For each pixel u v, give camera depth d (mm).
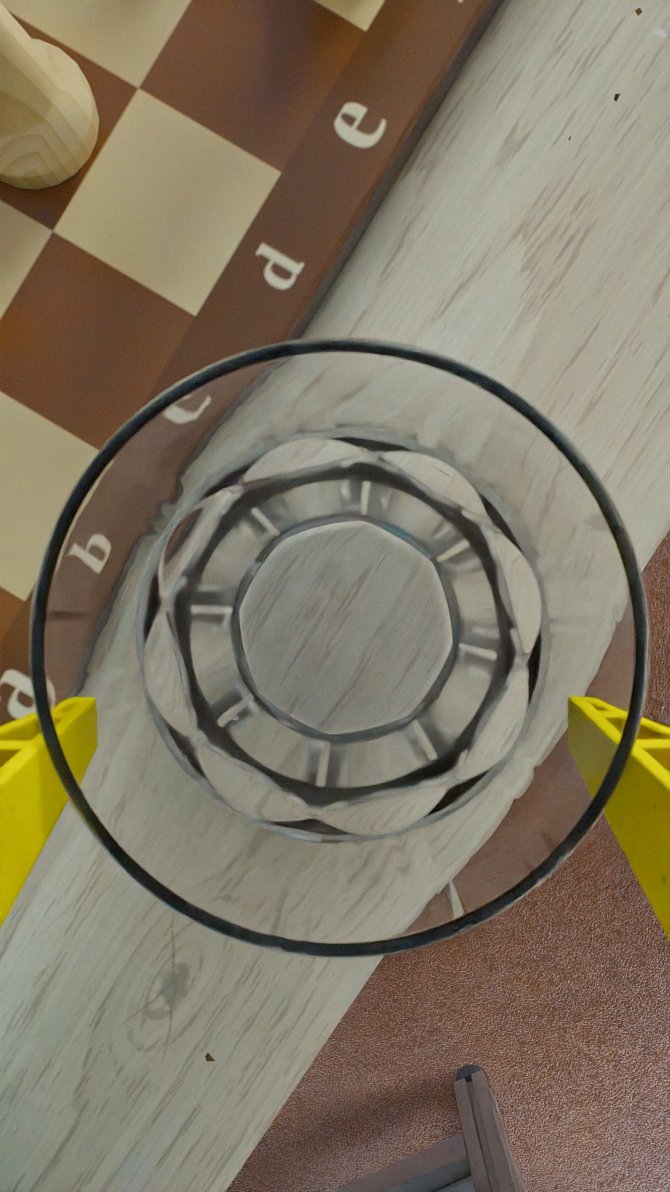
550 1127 936
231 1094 192
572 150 193
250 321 181
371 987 939
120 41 181
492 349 193
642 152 193
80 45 181
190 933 193
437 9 181
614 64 193
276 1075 192
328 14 181
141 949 193
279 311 181
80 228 181
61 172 178
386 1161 937
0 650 181
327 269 181
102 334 181
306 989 192
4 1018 193
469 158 193
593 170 193
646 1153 934
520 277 193
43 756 106
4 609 181
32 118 166
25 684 180
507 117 193
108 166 181
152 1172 192
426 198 193
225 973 193
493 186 193
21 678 180
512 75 193
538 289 193
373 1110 938
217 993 193
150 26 181
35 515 181
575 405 193
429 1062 938
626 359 193
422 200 193
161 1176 192
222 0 181
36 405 181
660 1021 935
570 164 193
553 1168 935
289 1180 938
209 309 181
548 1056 936
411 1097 937
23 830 99
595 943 936
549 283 193
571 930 937
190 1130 192
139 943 193
